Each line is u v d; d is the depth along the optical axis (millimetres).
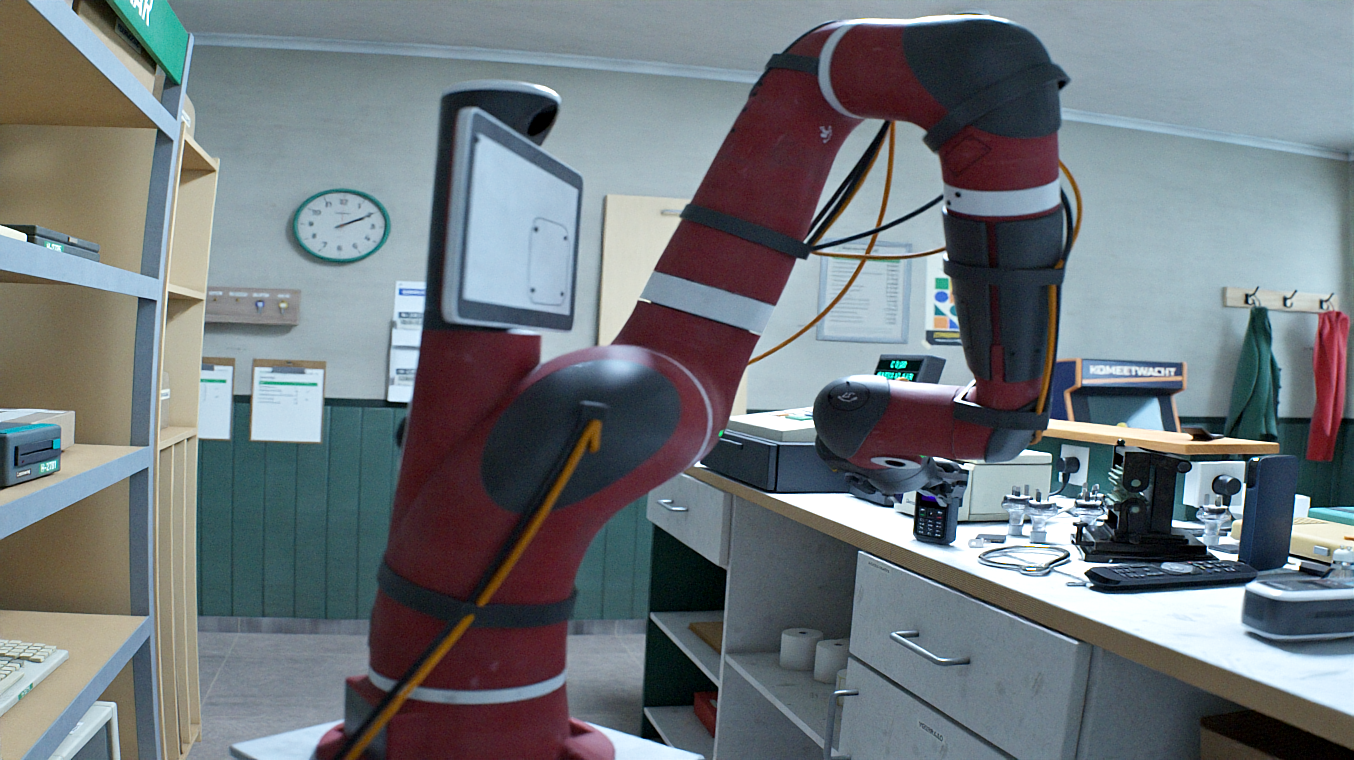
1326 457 4227
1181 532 1253
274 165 3361
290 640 3269
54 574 1875
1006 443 933
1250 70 3240
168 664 2048
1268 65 3164
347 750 652
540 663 706
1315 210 4281
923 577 1229
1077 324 3996
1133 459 1183
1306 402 4257
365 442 3422
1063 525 1482
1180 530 1269
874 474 1090
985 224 814
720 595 2598
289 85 3371
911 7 2900
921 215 3854
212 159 2266
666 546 2569
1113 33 2994
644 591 3619
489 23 3202
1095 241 4018
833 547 2027
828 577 2025
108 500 1902
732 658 1941
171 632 2051
